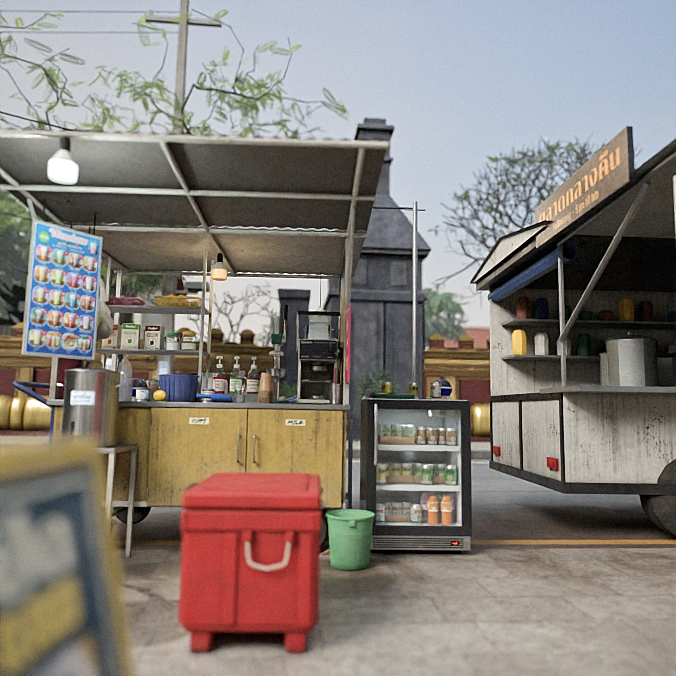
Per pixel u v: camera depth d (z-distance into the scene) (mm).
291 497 1980
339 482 3267
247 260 4144
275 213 3195
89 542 832
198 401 3645
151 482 3231
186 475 3242
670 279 5060
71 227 3368
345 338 3372
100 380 2989
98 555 849
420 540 3313
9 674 609
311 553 1963
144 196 3005
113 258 4188
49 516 745
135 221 3342
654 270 4754
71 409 2951
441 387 3739
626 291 5569
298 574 1955
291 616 1943
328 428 3301
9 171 2752
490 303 5515
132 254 4032
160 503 3219
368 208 3106
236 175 2756
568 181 3568
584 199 3347
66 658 716
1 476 657
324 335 3619
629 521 4463
